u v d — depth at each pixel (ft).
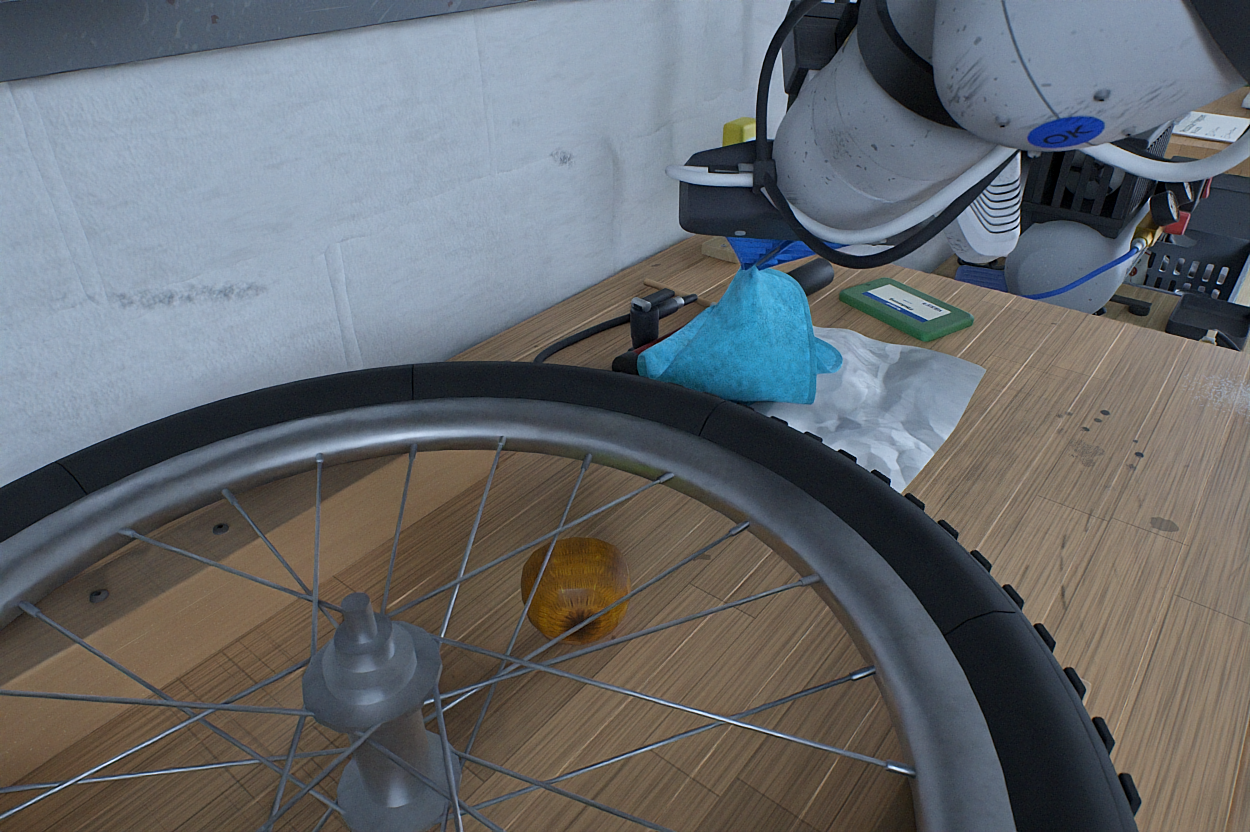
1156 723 1.274
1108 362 2.203
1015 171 1.248
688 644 1.411
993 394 2.073
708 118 2.933
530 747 1.247
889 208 1.149
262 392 1.517
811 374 1.944
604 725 1.280
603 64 2.427
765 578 1.541
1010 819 0.859
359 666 0.893
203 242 1.682
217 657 1.395
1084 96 0.682
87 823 1.152
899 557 1.171
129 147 1.522
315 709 0.897
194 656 1.370
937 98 0.900
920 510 1.234
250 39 1.557
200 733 1.272
